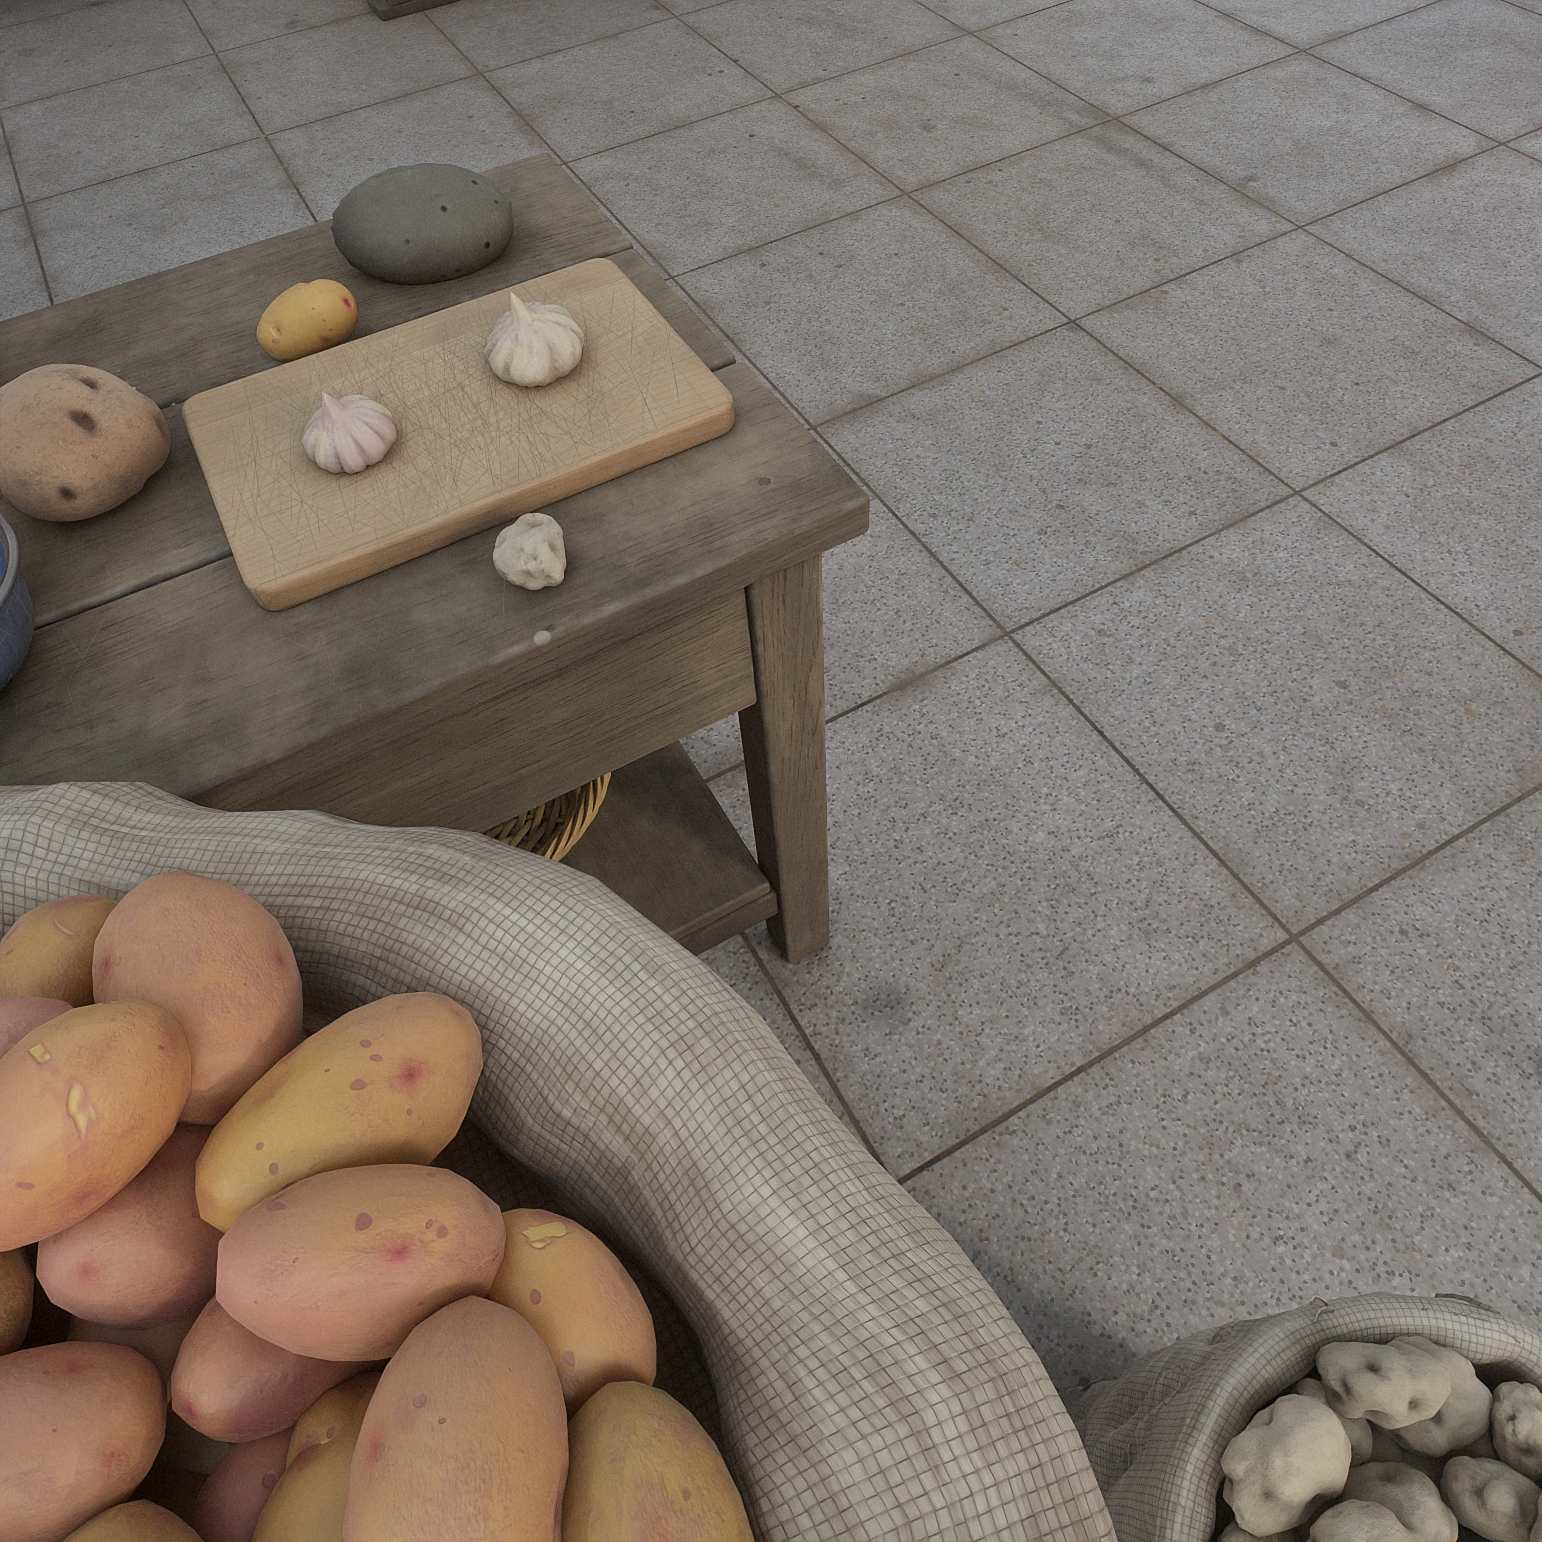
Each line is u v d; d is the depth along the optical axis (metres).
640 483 0.495
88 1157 0.166
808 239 1.532
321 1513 0.160
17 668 0.429
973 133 1.682
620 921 0.233
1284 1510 0.334
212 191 1.711
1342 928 0.879
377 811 0.499
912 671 1.061
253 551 0.459
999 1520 0.160
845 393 1.323
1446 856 0.911
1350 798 0.949
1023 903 0.908
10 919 0.249
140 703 0.434
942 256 1.487
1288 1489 0.331
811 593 0.535
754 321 1.423
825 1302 0.182
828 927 0.869
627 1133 0.206
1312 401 1.264
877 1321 0.178
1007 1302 0.735
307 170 1.735
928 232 1.524
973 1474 0.164
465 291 0.596
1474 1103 0.793
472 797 0.526
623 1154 0.207
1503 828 0.924
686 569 0.461
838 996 0.869
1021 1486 0.164
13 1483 0.153
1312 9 1.863
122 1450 0.160
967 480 1.219
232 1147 0.179
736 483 0.491
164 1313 0.179
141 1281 0.174
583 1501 0.156
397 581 0.466
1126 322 1.374
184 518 0.498
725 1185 0.195
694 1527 0.154
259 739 0.420
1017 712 1.025
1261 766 0.974
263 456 0.496
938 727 1.020
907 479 1.226
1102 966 0.871
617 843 0.802
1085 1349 0.716
